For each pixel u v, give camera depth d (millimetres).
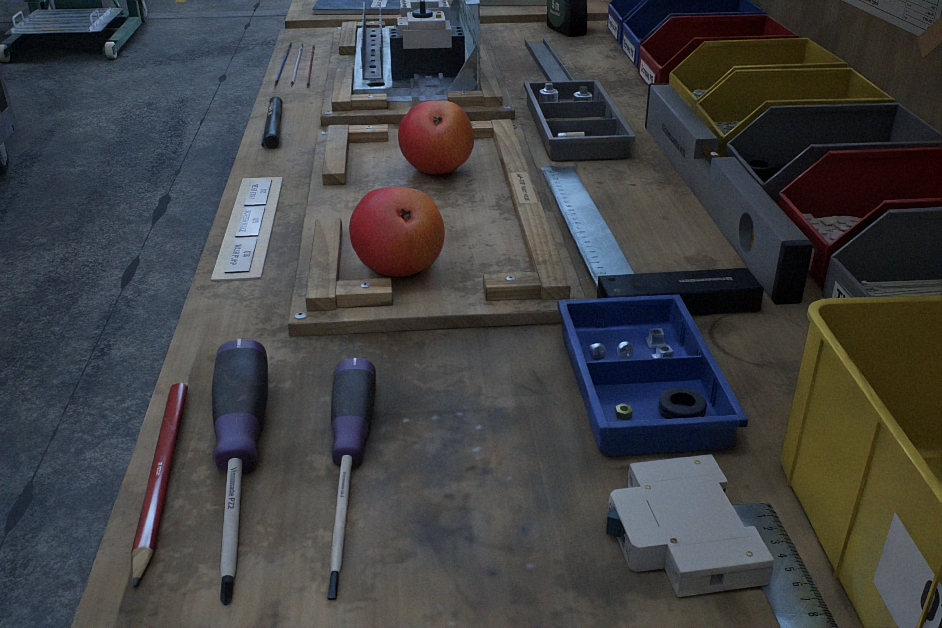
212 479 553
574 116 1084
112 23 4870
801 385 519
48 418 2075
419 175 916
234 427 558
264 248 805
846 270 689
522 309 696
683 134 924
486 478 553
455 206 854
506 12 1535
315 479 552
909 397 545
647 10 1309
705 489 516
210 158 3397
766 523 518
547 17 1442
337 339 684
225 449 544
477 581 484
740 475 554
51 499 1850
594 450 574
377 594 477
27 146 3508
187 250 2772
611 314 685
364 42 1237
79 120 3753
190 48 4657
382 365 655
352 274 744
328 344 678
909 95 963
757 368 650
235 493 525
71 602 1626
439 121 871
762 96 1014
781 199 805
